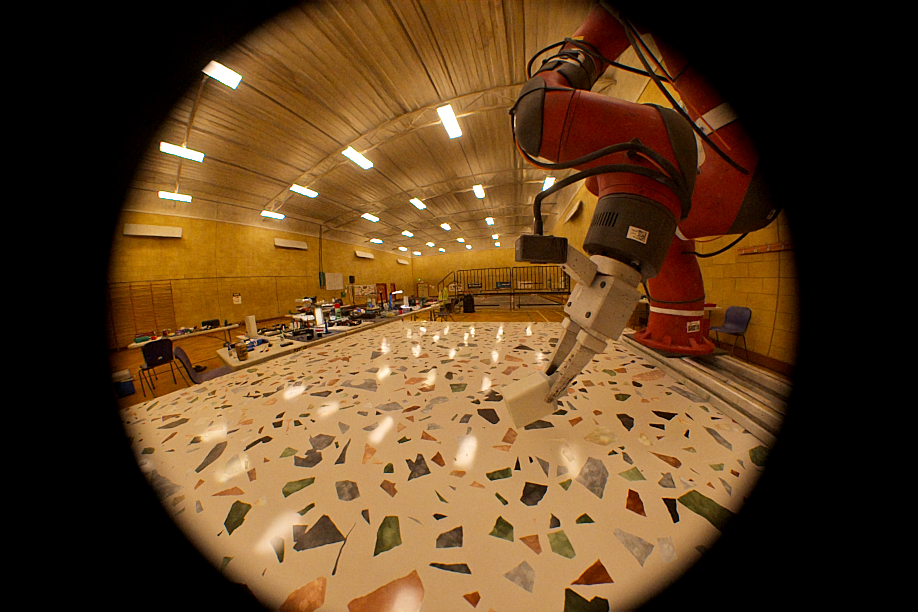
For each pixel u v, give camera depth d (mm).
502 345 598
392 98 3771
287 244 9443
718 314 1601
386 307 3418
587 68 130
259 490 104
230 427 174
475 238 22682
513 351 534
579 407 245
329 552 72
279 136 3868
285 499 105
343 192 8983
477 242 22874
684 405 172
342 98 3338
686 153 69
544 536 88
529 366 422
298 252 10530
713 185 126
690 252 234
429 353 562
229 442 147
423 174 8501
